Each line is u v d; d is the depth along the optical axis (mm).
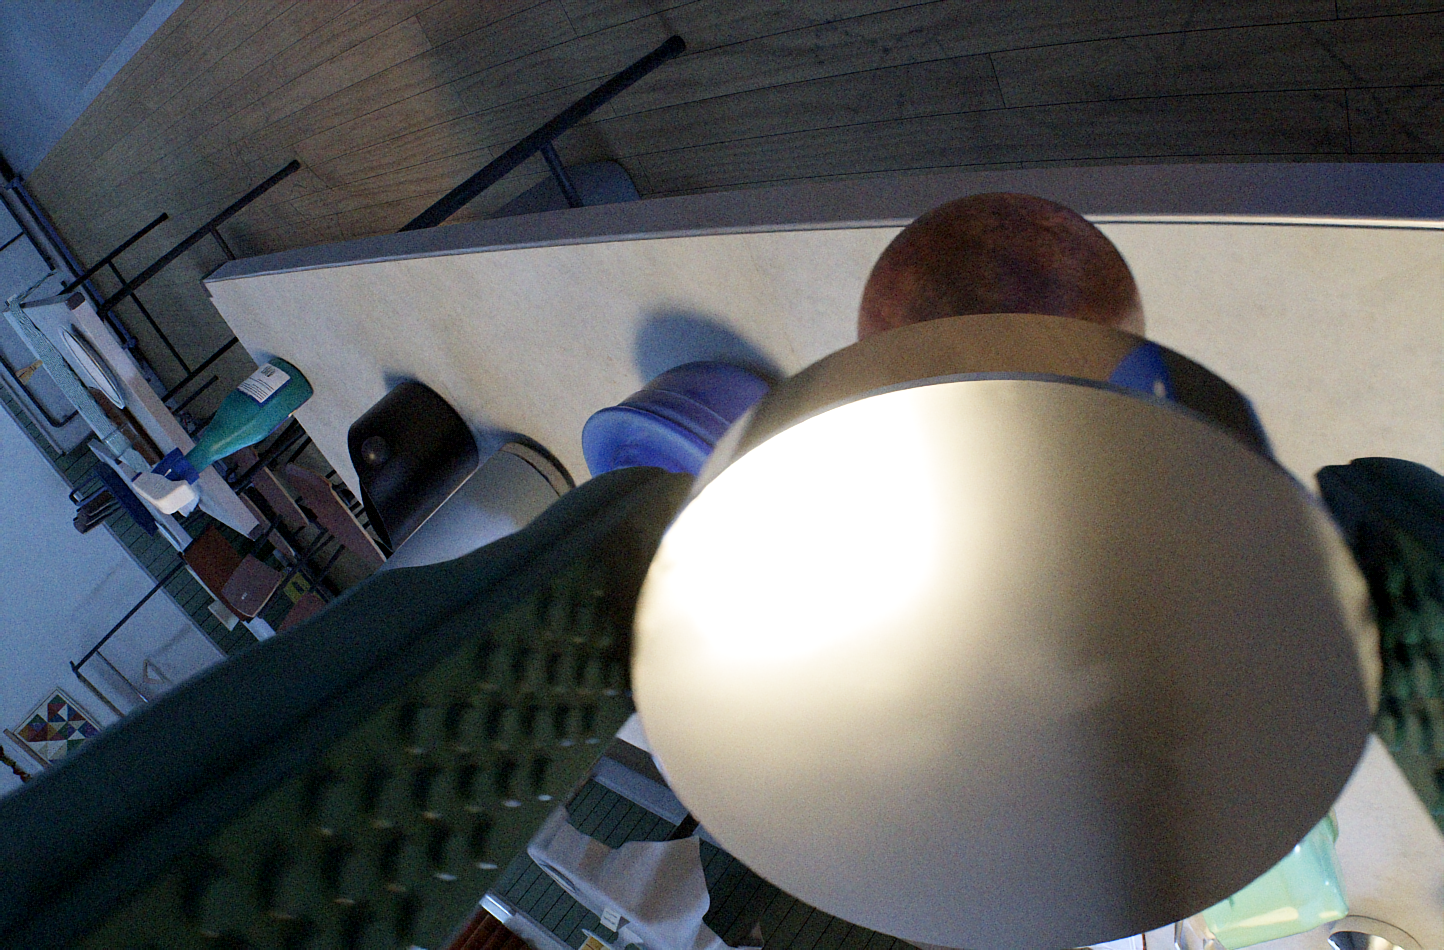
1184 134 1000
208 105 2503
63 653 5584
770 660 72
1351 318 293
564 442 741
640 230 509
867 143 1295
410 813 50
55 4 2725
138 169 3286
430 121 1894
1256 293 311
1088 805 72
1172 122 1000
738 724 76
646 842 3089
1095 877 75
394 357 839
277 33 2007
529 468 755
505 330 673
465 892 55
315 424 1161
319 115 2153
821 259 437
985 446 60
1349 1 785
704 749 79
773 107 1349
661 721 79
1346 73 834
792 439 63
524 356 683
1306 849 357
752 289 482
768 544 67
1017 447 59
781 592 69
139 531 5900
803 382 69
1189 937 688
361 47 1851
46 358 2983
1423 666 54
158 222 3398
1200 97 957
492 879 58
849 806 78
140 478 986
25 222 4925
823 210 431
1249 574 59
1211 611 61
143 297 4608
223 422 1010
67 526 5538
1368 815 456
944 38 1106
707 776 80
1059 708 68
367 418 816
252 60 2165
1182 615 62
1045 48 1034
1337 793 65
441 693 54
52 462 5410
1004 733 70
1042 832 74
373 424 807
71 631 5615
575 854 3141
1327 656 60
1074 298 119
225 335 4011
